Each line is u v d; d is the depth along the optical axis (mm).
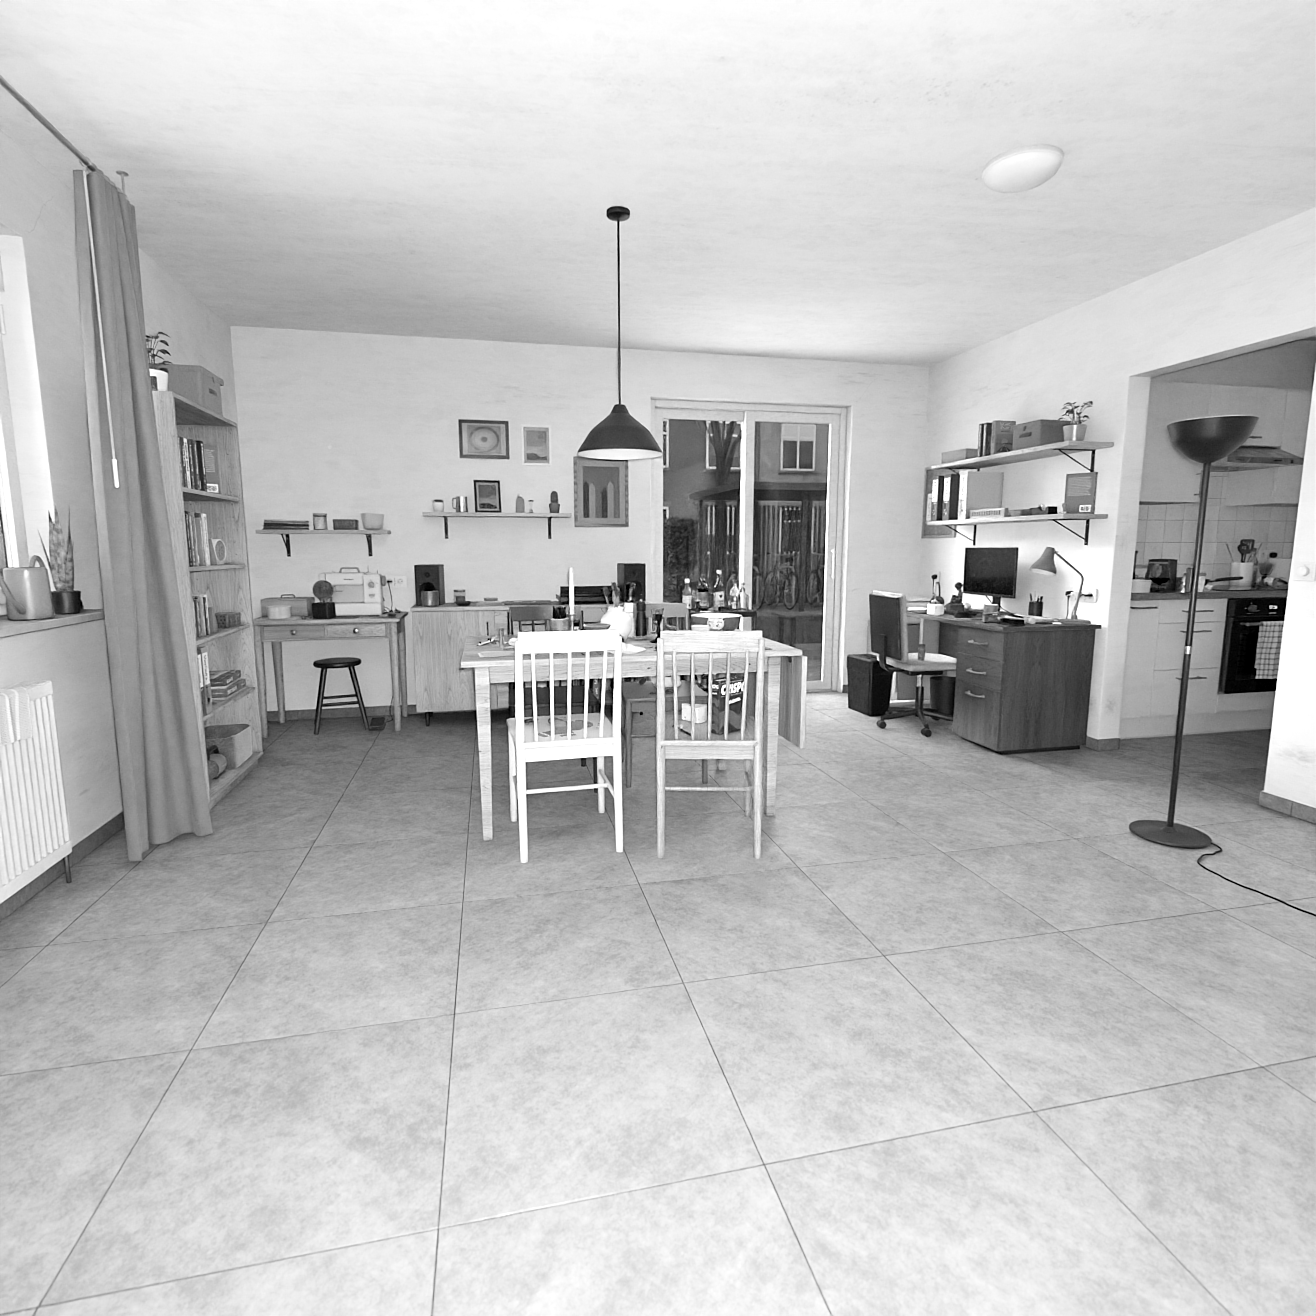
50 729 2440
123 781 2667
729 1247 1237
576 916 2348
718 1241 1248
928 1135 1471
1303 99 2309
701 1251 1230
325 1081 1624
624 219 3088
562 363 5110
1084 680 4193
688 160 2667
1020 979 2001
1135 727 4508
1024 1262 1210
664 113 2378
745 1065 1671
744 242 3385
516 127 2455
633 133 2492
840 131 2482
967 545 5330
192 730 2882
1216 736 4558
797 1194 1338
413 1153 1430
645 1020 1831
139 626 2746
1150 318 3811
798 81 2215
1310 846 2885
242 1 1887
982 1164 1402
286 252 3490
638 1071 1653
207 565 3422
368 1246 1240
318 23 1967
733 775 3796
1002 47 2066
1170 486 4541
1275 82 2224
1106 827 3084
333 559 4959
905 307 4307
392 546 5031
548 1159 1416
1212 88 2253
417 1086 1608
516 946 2172
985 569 4869
